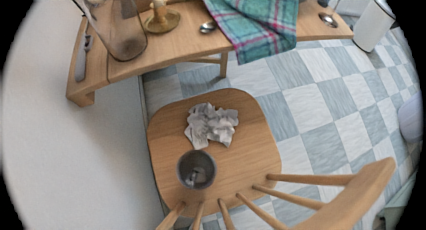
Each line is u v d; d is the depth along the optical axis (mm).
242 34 372
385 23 918
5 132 143
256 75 1206
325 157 1010
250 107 635
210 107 615
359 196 152
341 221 135
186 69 1227
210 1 388
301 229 173
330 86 1184
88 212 309
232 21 387
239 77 1201
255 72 1214
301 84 1185
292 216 900
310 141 1048
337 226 133
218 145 592
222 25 380
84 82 344
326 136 1056
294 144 1044
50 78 282
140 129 940
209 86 1179
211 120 581
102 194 397
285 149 1036
